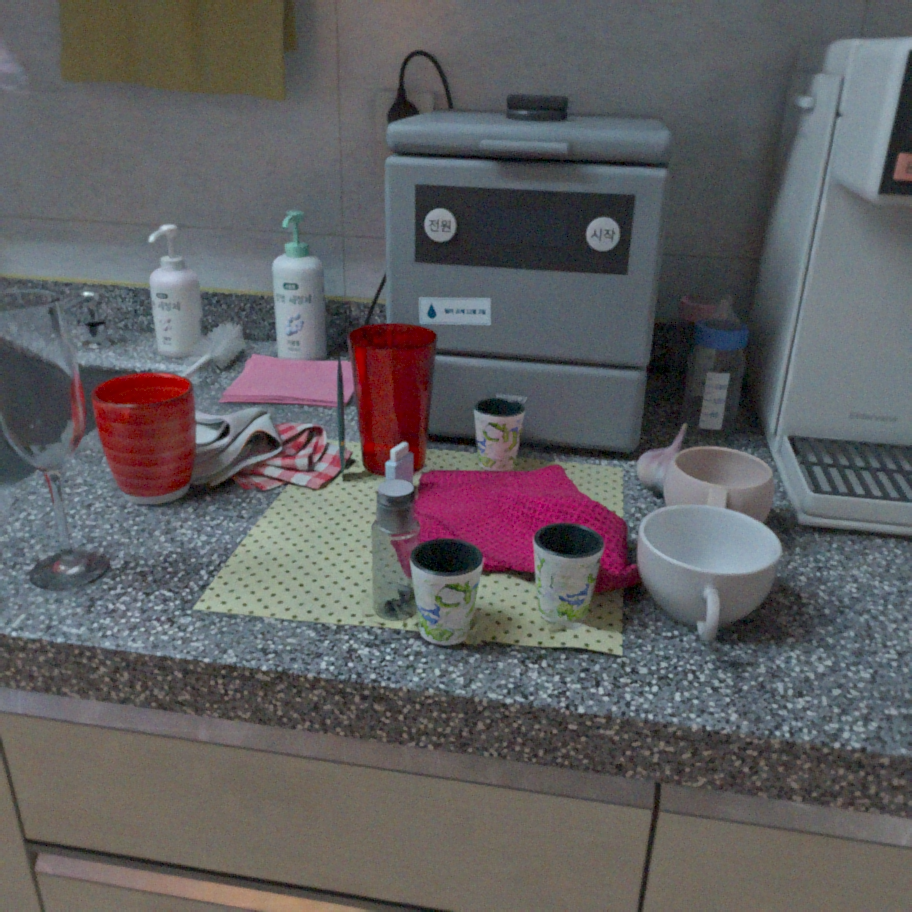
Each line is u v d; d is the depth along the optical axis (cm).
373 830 65.1
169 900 72.7
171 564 69.1
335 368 109.5
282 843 67.4
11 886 75.6
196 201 116.5
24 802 70.7
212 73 102.7
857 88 70.0
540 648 60.4
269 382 105.5
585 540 63.1
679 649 60.7
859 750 52.4
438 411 89.4
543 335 84.2
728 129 101.8
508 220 80.2
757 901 61.4
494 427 82.6
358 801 64.2
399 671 57.8
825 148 76.7
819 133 79.0
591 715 54.8
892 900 59.3
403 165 80.0
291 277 108.1
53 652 60.7
